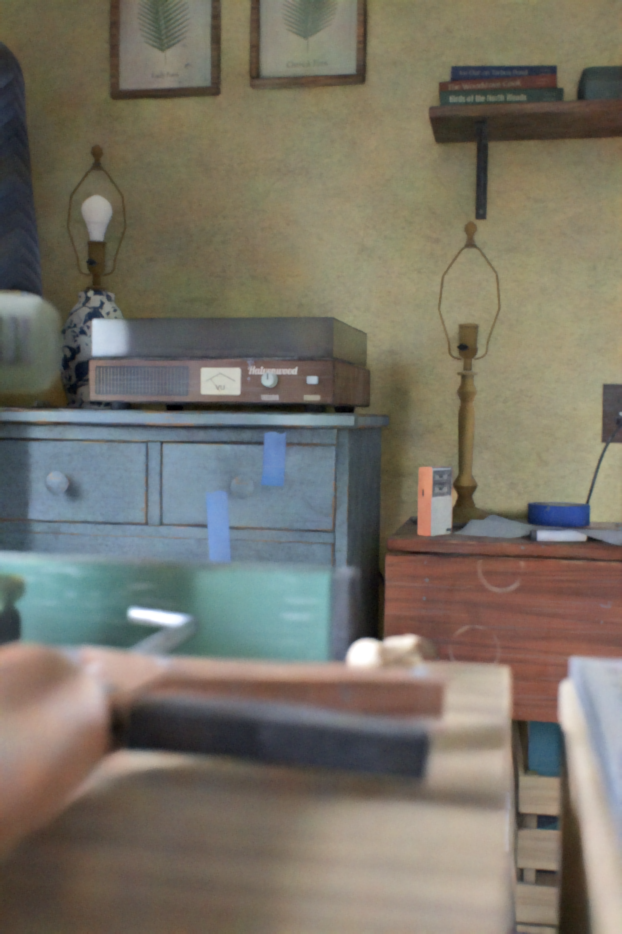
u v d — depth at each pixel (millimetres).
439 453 2125
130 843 332
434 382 2121
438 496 1726
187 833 340
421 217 2111
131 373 1753
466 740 443
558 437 2081
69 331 1987
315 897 296
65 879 305
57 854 323
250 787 383
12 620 550
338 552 1669
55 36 2234
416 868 316
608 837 342
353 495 1719
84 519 1745
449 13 2083
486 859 323
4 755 290
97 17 2216
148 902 292
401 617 1648
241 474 1692
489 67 1918
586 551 1613
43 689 329
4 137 1926
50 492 1754
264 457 1684
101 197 2020
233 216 2181
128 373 1754
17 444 1761
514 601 1615
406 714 439
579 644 1600
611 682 496
